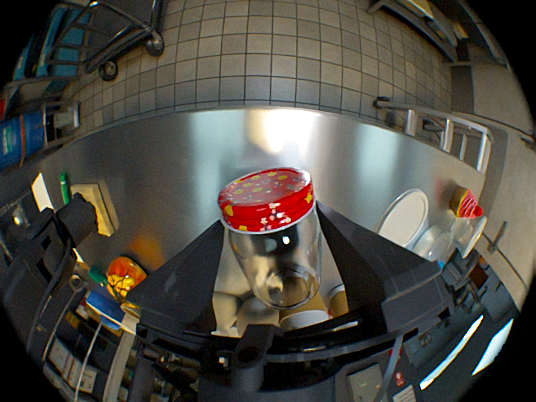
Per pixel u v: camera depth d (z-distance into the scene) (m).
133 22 0.285
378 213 0.179
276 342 0.051
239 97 0.850
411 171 0.152
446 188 0.164
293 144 0.143
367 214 0.179
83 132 0.808
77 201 0.127
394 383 0.488
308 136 0.139
